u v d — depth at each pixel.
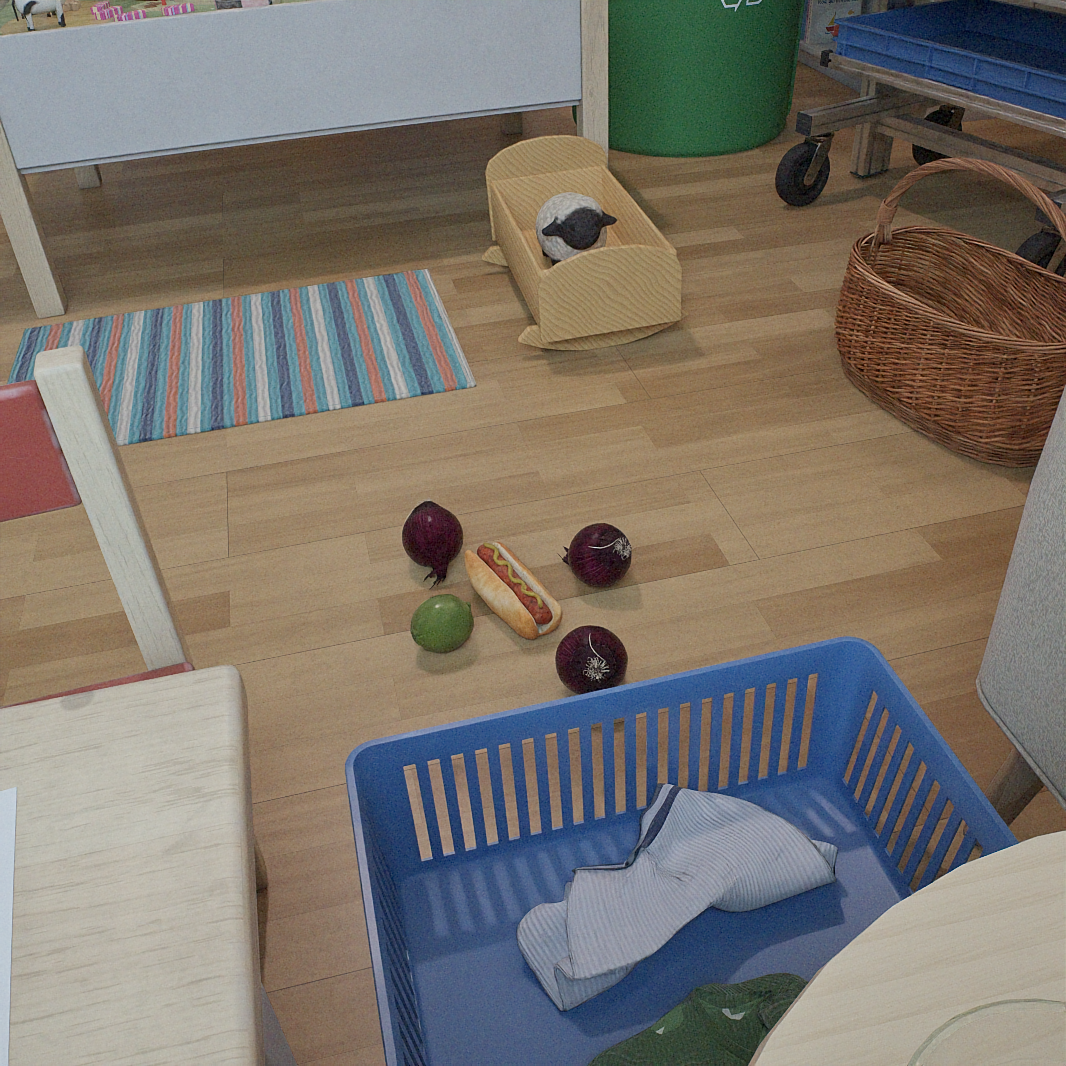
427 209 2.201
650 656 1.115
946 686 1.061
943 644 1.110
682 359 1.632
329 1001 0.820
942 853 0.801
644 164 2.375
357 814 0.760
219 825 0.337
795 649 0.877
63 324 1.820
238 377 1.635
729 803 0.907
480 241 2.047
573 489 1.365
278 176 2.417
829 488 1.344
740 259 1.929
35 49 1.601
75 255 2.088
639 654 1.118
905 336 1.382
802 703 0.911
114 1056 0.277
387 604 1.199
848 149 2.410
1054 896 0.325
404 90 1.783
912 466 1.376
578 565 1.171
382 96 1.780
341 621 1.179
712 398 1.534
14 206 1.728
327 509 1.352
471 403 1.551
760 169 2.320
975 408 1.325
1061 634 0.675
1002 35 2.050
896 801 0.860
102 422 0.606
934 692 1.056
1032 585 0.695
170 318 1.818
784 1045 0.292
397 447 1.463
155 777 0.353
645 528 1.292
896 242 1.561
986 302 1.543
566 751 0.869
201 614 1.198
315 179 2.388
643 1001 0.806
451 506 1.346
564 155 1.857
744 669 0.870
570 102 1.886
